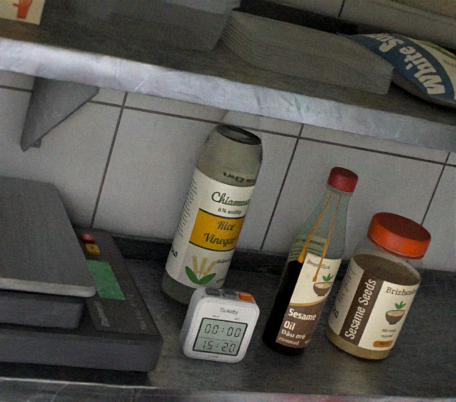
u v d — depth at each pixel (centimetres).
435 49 108.6
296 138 127.8
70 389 96.3
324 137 129.3
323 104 91.7
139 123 119.2
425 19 126.5
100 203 122.2
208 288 105.8
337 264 110.4
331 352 118.5
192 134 122.3
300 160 129.6
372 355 118.9
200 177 113.9
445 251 145.8
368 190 135.6
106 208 122.8
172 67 85.0
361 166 133.4
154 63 84.4
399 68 105.1
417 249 114.7
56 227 104.5
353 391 111.1
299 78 95.9
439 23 127.6
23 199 108.5
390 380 116.2
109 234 120.1
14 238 99.0
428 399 115.1
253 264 132.9
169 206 125.8
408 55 105.8
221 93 87.5
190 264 116.5
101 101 116.2
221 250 116.2
